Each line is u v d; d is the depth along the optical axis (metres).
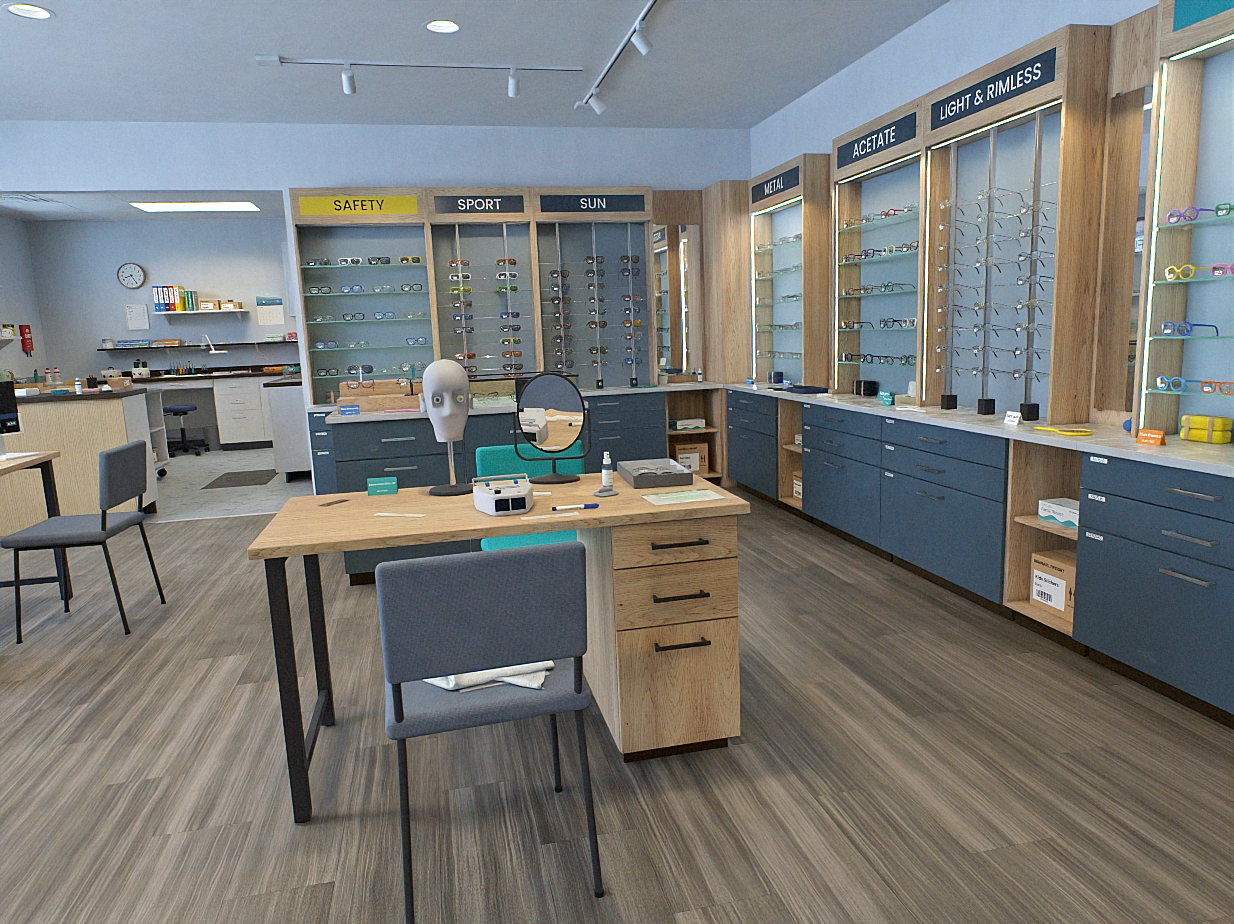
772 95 5.405
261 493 6.820
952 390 4.068
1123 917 1.681
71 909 1.837
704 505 2.223
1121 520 2.655
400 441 4.035
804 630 3.309
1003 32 3.567
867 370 4.846
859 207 4.773
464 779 2.306
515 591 1.639
